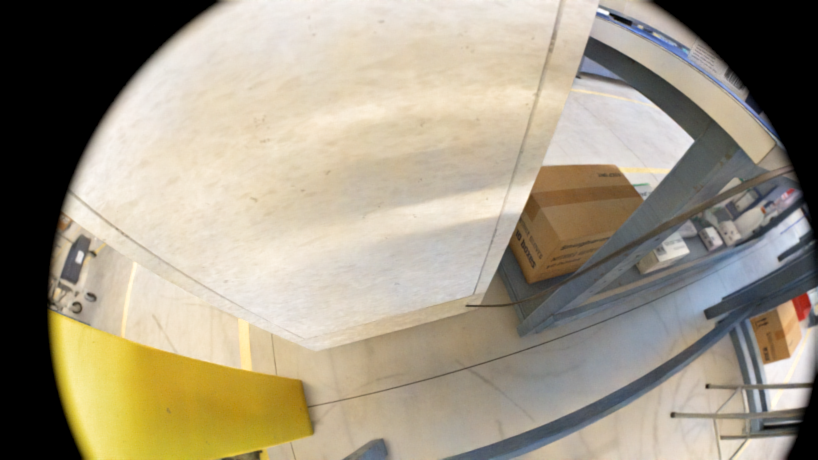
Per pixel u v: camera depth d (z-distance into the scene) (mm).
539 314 655
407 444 755
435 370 838
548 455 732
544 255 638
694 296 929
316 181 233
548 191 603
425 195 304
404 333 881
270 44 94
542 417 779
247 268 319
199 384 361
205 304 920
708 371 798
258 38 85
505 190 330
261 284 368
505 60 152
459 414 789
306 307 494
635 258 341
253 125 149
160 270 238
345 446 748
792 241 1192
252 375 549
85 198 93
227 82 105
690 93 111
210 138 139
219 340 865
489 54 145
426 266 482
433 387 819
